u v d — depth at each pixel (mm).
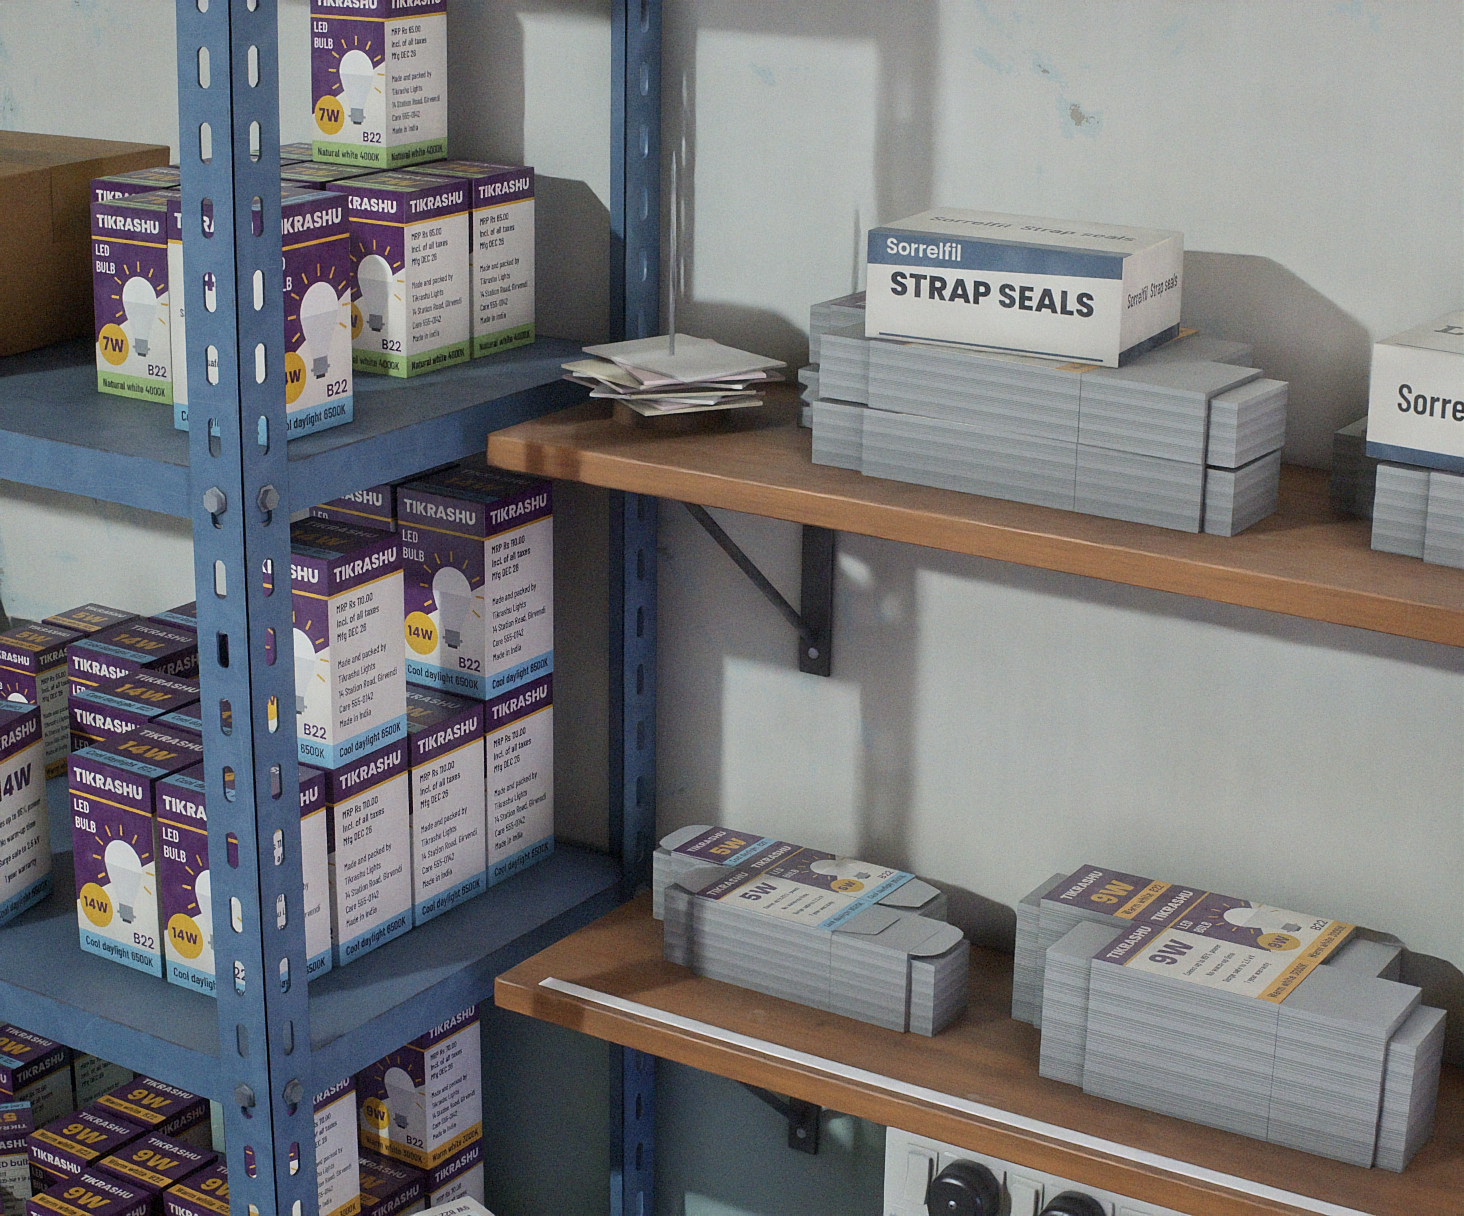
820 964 1691
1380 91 1512
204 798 1655
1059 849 1748
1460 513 1388
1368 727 1612
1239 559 1404
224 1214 1916
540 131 1828
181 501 1518
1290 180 1555
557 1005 1711
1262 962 1566
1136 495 1463
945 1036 1666
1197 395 1424
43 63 2063
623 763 1862
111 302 1653
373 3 1751
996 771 1759
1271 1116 1535
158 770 1695
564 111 1814
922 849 1805
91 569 2167
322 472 1547
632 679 1850
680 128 1768
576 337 1854
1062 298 1476
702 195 1772
